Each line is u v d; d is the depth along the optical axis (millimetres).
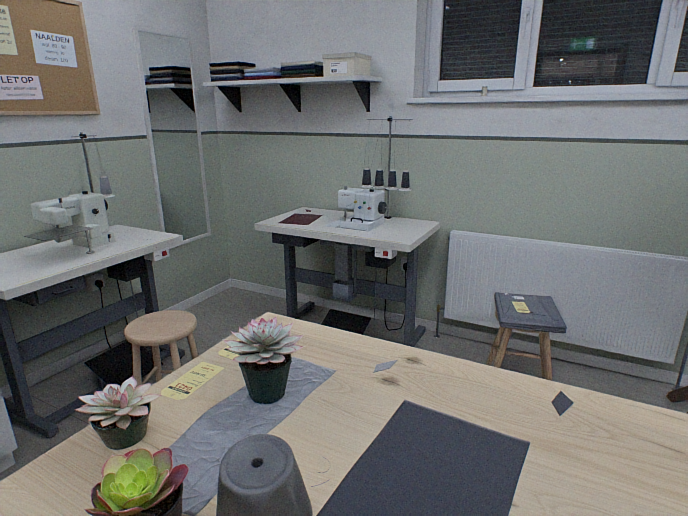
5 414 1764
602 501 613
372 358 969
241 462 513
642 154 2182
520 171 2463
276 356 790
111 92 2592
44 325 2441
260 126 3186
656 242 2257
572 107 2264
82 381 2453
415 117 2651
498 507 603
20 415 2097
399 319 3081
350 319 2858
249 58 3071
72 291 1977
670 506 604
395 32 2568
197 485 641
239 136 3298
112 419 688
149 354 2546
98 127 2553
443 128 2593
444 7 2574
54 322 2487
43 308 2423
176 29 2927
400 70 2615
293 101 2922
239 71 2887
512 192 2513
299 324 1125
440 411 798
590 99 2194
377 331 2986
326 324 2866
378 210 2584
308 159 3076
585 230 2394
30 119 2236
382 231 2519
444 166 2651
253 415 789
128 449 713
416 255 2555
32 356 2116
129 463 542
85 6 2394
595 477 653
